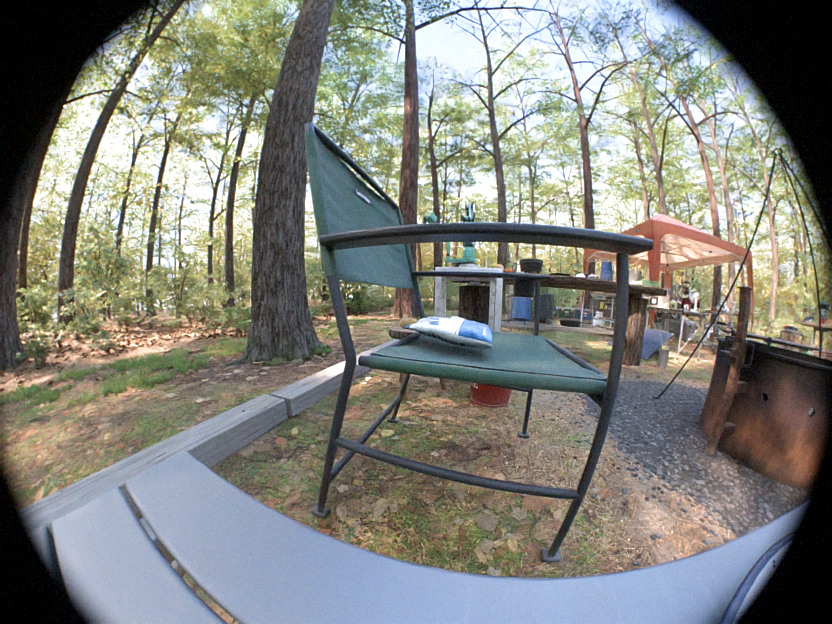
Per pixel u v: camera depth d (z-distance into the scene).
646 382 1.306
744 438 0.344
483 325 0.573
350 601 0.051
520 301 4.103
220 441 0.620
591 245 0.258
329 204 0.414
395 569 0.065
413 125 5.277
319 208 0.349
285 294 1.886
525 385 0.328
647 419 0.828
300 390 1.079
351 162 0.495
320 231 0.353
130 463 0.355
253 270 1.786
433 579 0.061
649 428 0.752
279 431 0.854
